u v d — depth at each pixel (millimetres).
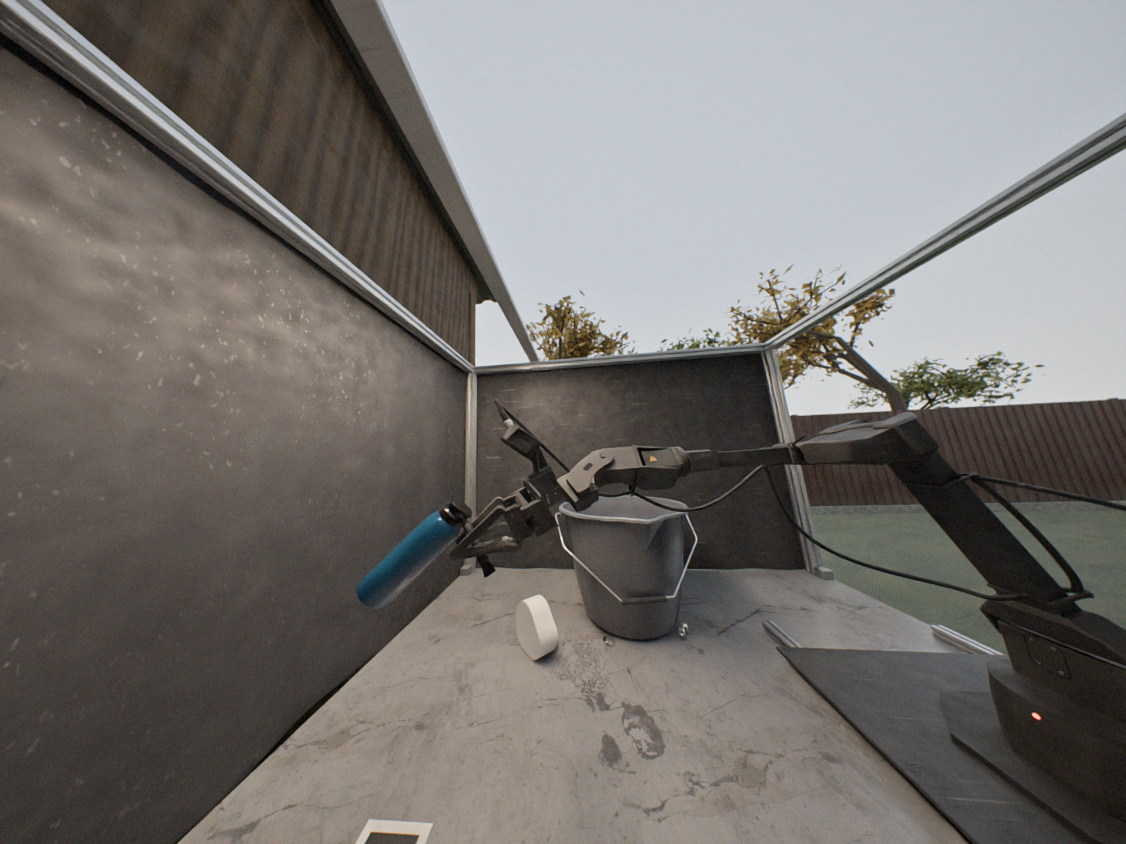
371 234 802
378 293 539
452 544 824
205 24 451
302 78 617
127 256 255
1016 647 299
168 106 401
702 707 371
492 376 1022
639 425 921
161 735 255
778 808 263
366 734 352
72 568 219
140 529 254
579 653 484
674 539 526
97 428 234
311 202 618
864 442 280
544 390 988
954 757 281
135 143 263
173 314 284
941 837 239
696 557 826
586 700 389
